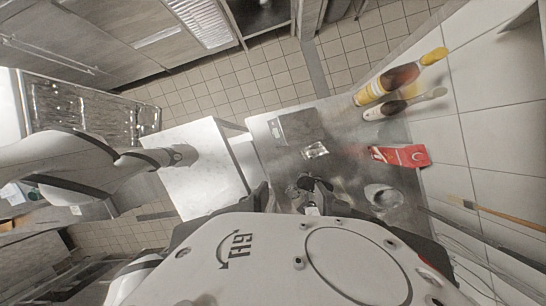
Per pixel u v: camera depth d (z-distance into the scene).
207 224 0.063
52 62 1.053
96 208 0.829
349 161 0.588
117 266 1.723
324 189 0.115
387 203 0.531
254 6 1.150
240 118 1.526
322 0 0.993
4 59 0.955
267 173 0.647
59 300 1.508
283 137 0.579
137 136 1.439
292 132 0.559
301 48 1.332
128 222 2.003
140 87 1.623
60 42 0.923
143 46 1.056
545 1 0.126
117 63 1.189
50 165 0.256
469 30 0.269
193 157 0.616
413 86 0.411
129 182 0.963
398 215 0.598
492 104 0.272
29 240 1.823
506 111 0.258
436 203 0.472
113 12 0.821
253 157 1.320
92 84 1.375
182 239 0.068
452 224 0.405
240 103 1.498
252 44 1.383
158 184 1.148
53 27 0.831
